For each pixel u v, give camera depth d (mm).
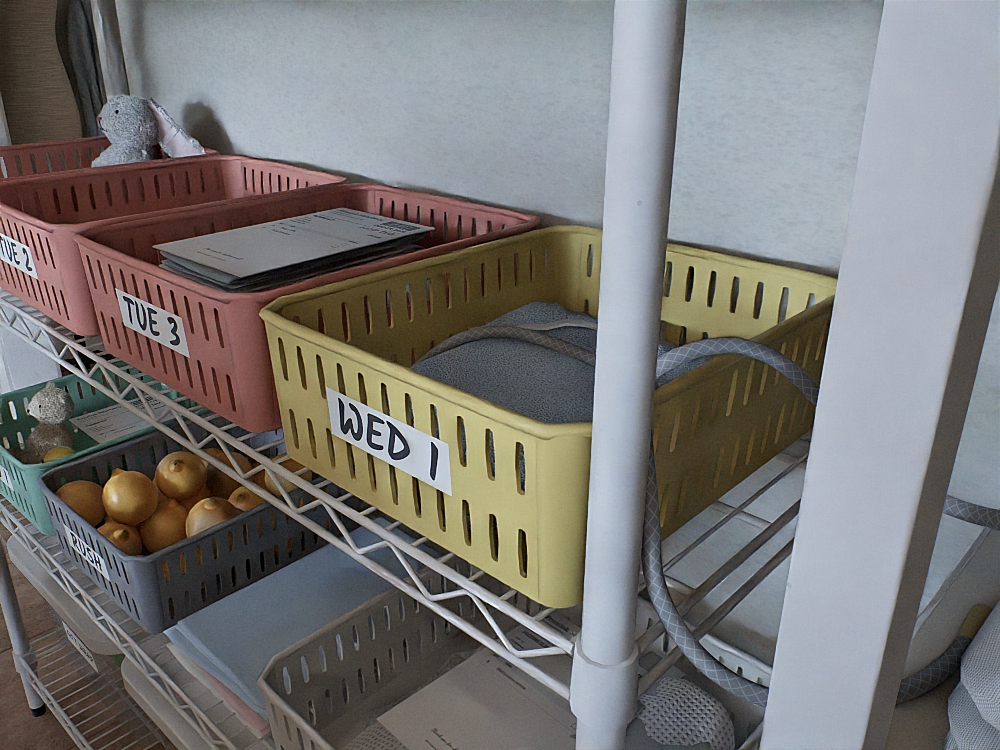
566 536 419
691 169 720
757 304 713
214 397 643
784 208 673
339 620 811
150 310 662
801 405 596
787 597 283
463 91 875
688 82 699
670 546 857
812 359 582
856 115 615
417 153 950
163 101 1316
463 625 476
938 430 236
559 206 830
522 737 711
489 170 881
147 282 655
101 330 758
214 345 613
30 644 1457
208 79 1208
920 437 236
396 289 639
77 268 777
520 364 624
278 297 570
